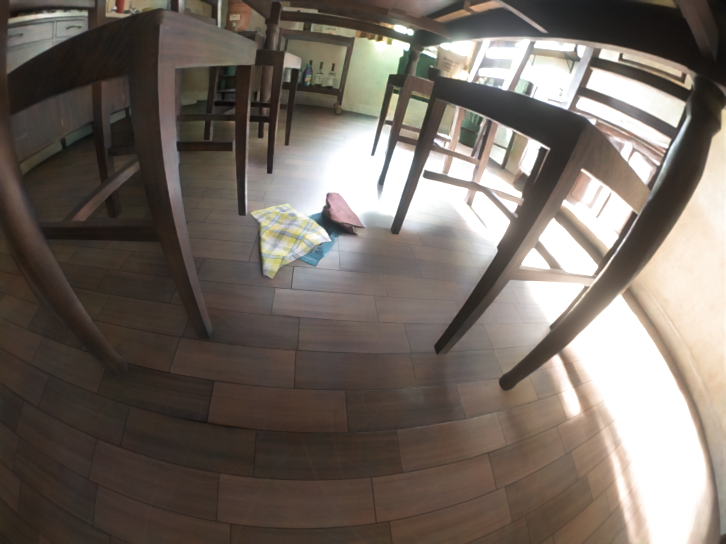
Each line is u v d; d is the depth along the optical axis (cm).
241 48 31.9
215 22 70.3
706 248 43.2
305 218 69.9
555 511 23.0
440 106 49.8
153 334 37.1
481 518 24.2
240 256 56.0
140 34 10.5
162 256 50.7
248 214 68.8
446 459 31.9
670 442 26.7
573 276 39.1
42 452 14.2
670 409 36.7
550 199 23.5
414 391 40.4
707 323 40.0
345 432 33.5
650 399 41.0
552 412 39.0
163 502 19.4
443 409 38.4
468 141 249.4
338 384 39.2
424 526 23.7
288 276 54.5
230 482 24.6
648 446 28.5
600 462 28.8
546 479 28.2
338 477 28.4
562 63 127.5
